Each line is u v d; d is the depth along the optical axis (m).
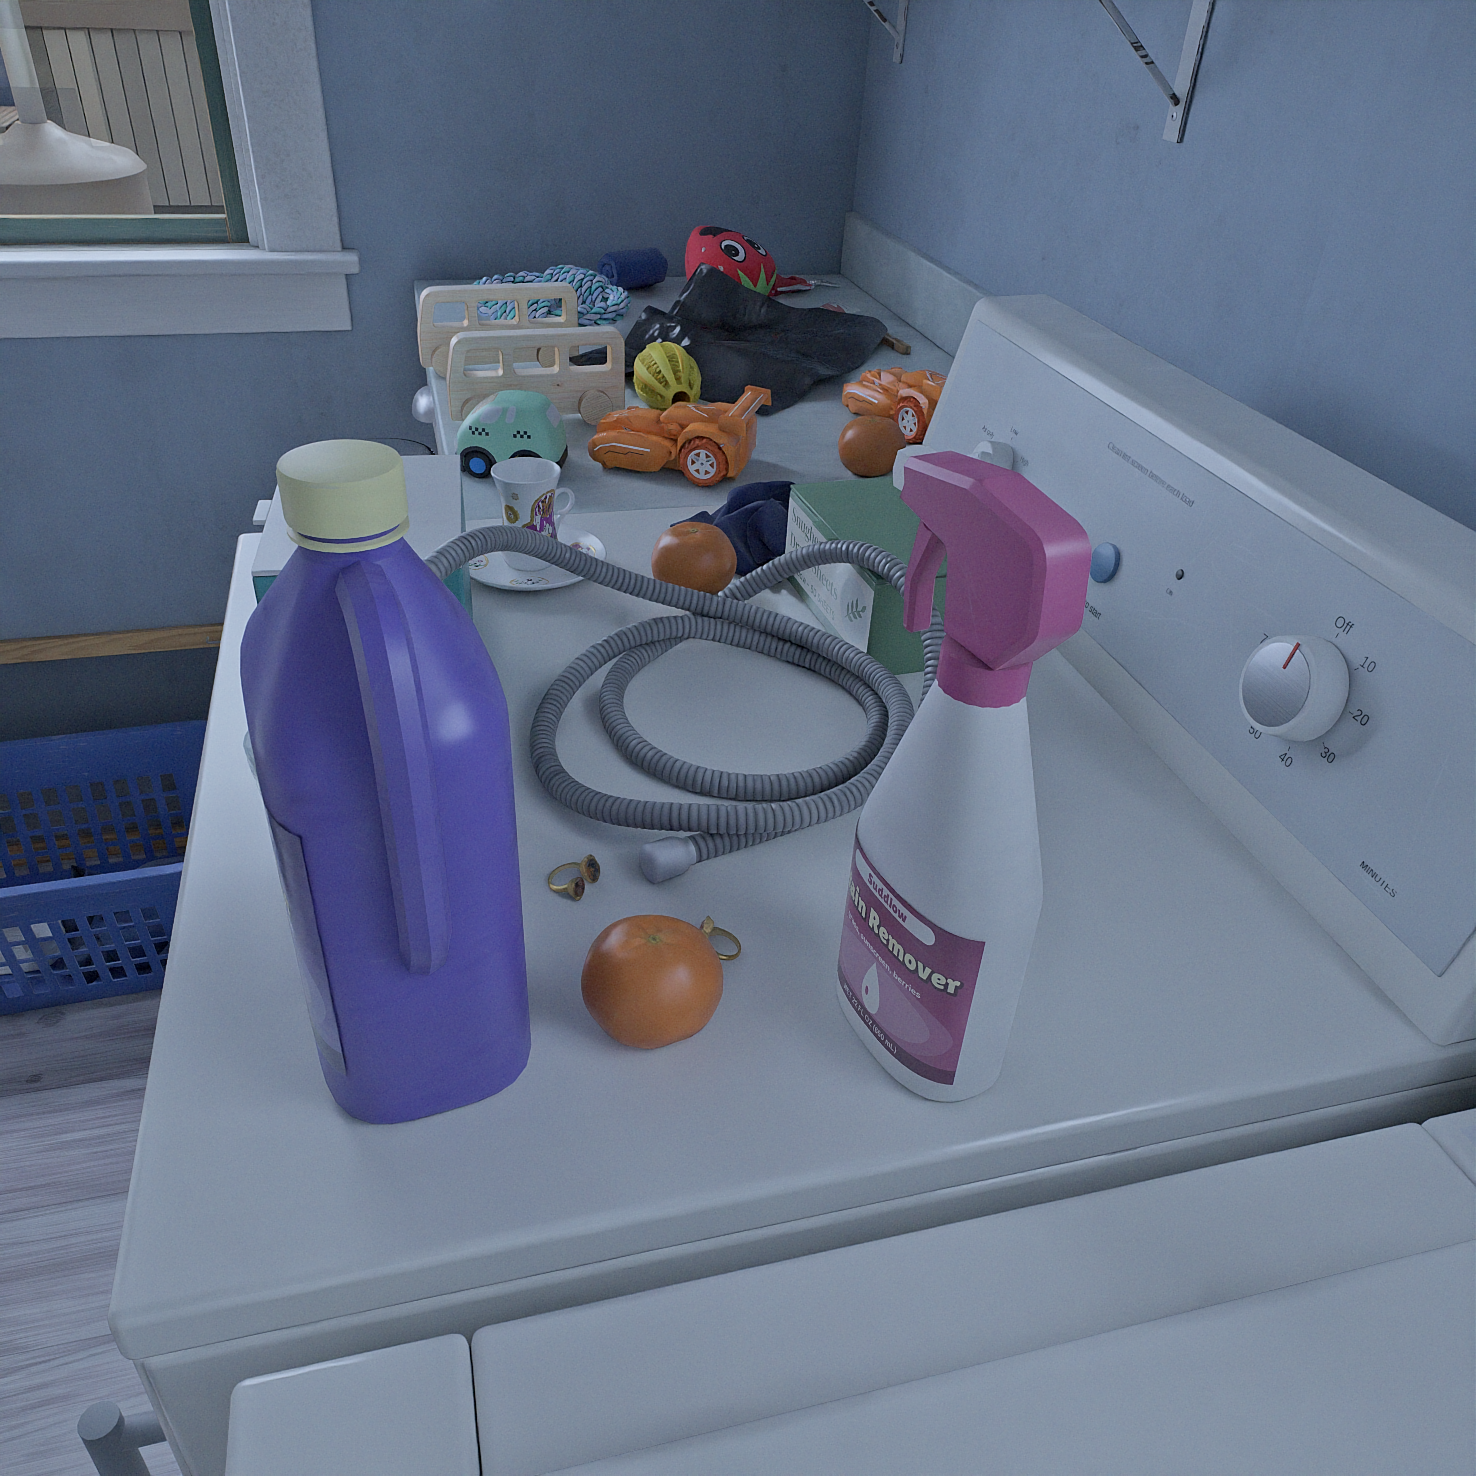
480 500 1.072
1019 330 0.955
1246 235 0.999
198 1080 0.520
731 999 0.574
